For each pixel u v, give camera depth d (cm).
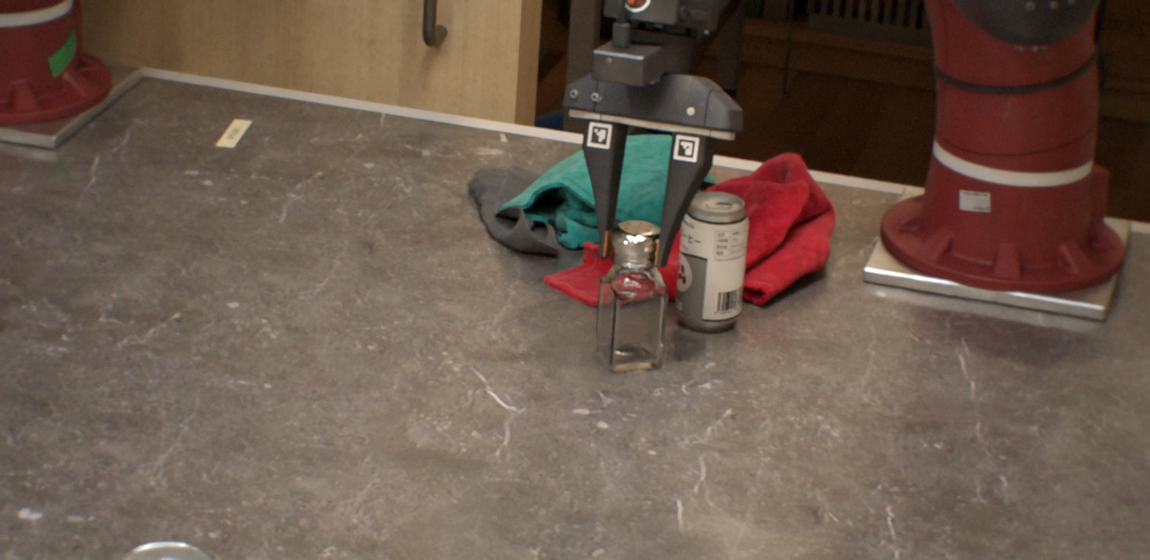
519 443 233.4
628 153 272.9
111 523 217.9
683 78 239.8
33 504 219.7
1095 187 269.4
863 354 251.9
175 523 218.5
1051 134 261.1
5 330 246.1
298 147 286.4
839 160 528.3
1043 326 259.3
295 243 265.8
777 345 252.5
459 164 285.0
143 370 240.9
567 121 442.1
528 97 324.1
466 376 243.6
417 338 249.5
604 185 243.4
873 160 529.3
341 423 234.6
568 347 249.7
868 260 266.9
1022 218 263.4
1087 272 264.5
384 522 220.6
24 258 259.3
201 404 236.1
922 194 278.9
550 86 553.2
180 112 292.9
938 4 261.3
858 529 224.0
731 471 231.2
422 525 220.5
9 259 258.9
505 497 225.2
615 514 223.8
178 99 296.1
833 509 226.6
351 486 225.3
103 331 247.0
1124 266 272.4
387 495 224.4
